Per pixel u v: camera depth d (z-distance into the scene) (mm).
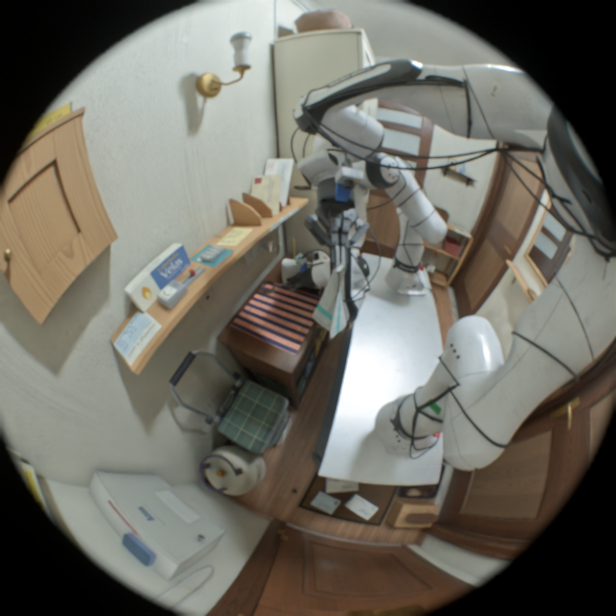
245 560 239
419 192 452
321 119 197
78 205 114
